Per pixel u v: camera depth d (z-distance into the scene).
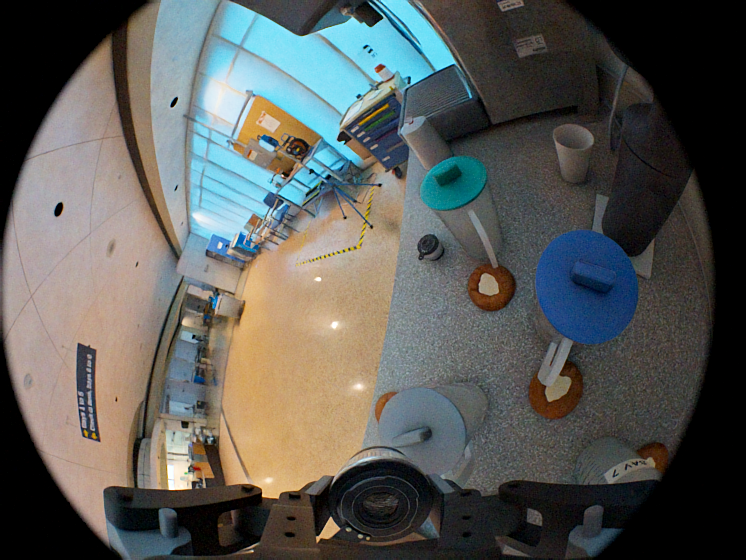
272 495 1.911
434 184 0.235
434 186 0.234
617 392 0.099
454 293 0.347
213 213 4.575
